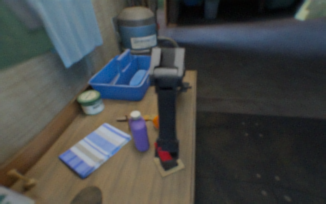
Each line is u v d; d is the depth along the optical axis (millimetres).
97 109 876
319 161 1573
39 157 682
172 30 5089
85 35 779
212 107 2196
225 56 3466
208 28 5115
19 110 616
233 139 1778
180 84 441
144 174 619
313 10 5095
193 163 648
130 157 677
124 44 1280
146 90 1034
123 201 549
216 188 1389
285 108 2135
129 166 646
